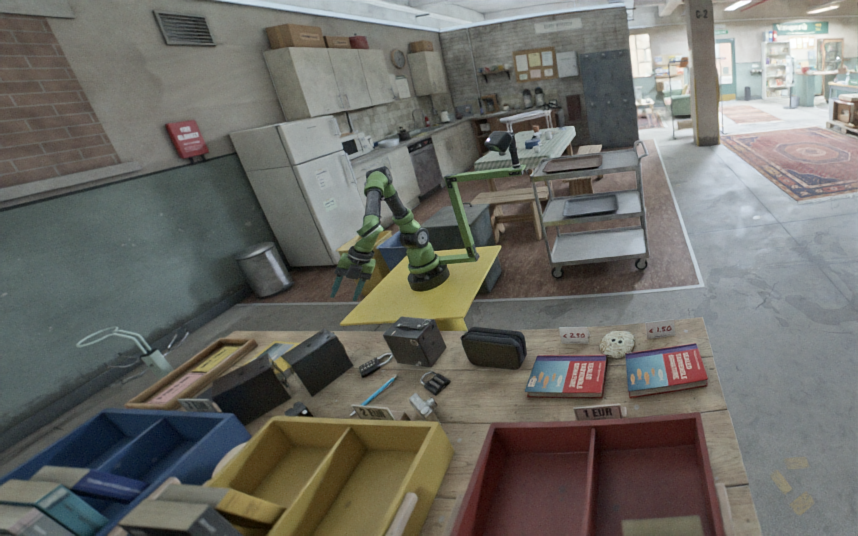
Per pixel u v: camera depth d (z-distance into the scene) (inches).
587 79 229.59
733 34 400.85
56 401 53.92
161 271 74.41
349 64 135.32
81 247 60.73
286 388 30.22
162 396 29.53
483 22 231.08
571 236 110.98
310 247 107.69
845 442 45.43
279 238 106.45
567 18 232.84
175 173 79.74
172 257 77.14
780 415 51.41
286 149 95.95
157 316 72.28
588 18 233.19
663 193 154.49
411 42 194.74
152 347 70.09
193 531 14.07
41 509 14.71
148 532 14.07
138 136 72.30
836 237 102.45
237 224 94.93
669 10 350.66
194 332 78.81
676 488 21.56
